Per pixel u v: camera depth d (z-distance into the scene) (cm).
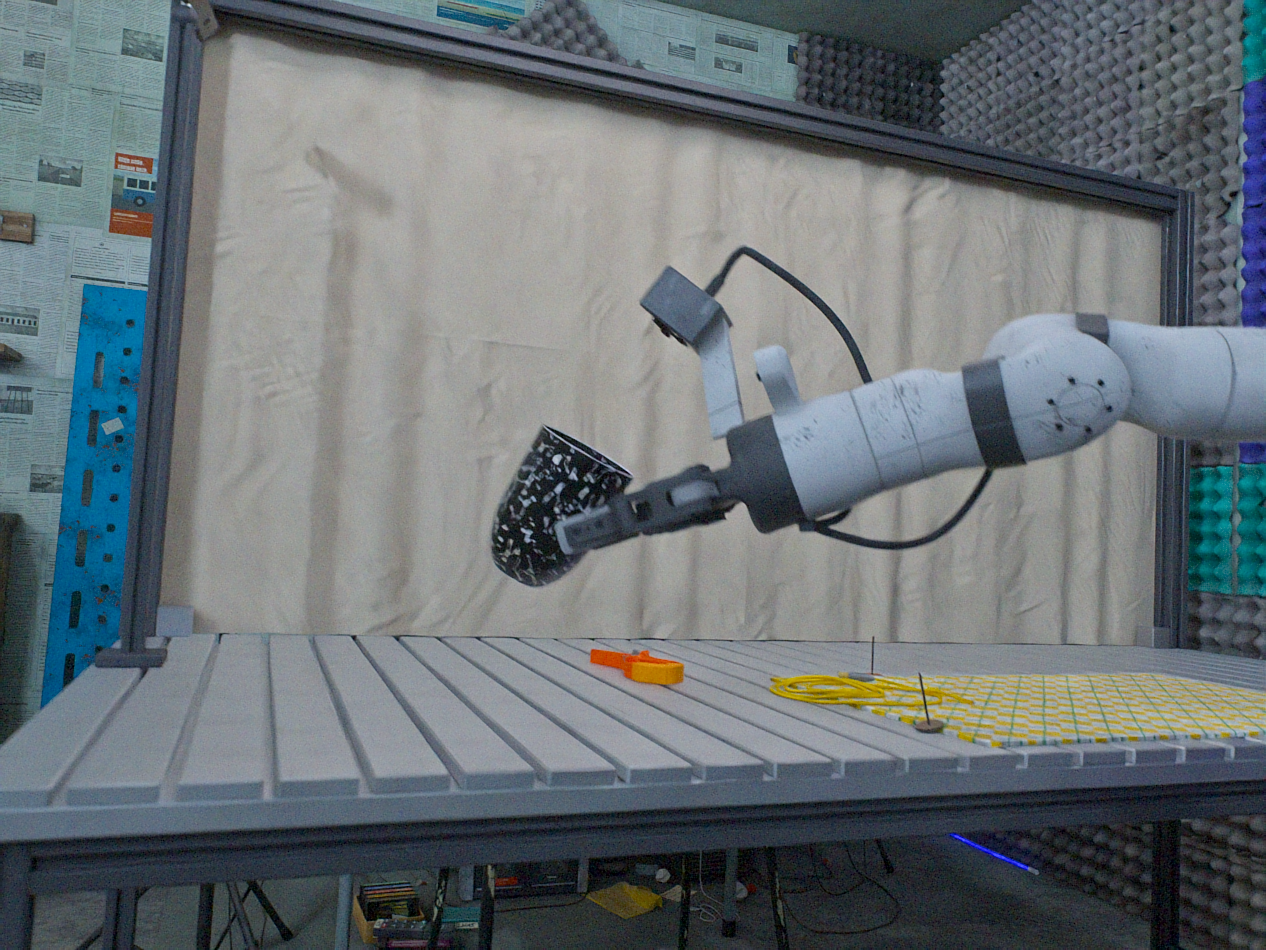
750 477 63.0
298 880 246.5
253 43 135.7
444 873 188.8
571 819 68.0
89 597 256.7
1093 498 182.8
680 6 327.5
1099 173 180.1
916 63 353.9
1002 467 62.2
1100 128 281.0
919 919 243.2
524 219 148.1
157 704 81.6
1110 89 281.7
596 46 314.4
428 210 143.5
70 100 267.1
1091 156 285.6
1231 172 241.6
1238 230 241.2
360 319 139.5
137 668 99.2
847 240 166.9
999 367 59.4
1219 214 245.5
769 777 72.7
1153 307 190.6
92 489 259.7
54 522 261.7
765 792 72.0
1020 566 177.7
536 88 149.6
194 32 107.0
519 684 101.7
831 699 101.7
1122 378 58.4
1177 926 179.0
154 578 124.3
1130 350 63.5
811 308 164.9
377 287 140.5
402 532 140.2
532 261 148.4
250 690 90.3
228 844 60.6
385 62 142.1
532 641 140.4
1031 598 178.1
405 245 141.0
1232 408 59.7
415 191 142.0
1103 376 57.9
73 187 266.4
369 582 137.7
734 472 63.2
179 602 129.9
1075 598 182.1
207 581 130.8
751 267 160.7
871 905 250.9
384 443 138.9
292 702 85.6
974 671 132.4
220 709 80.9
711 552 156.6
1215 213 246.2
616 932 224.7
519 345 147.2
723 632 156.5
